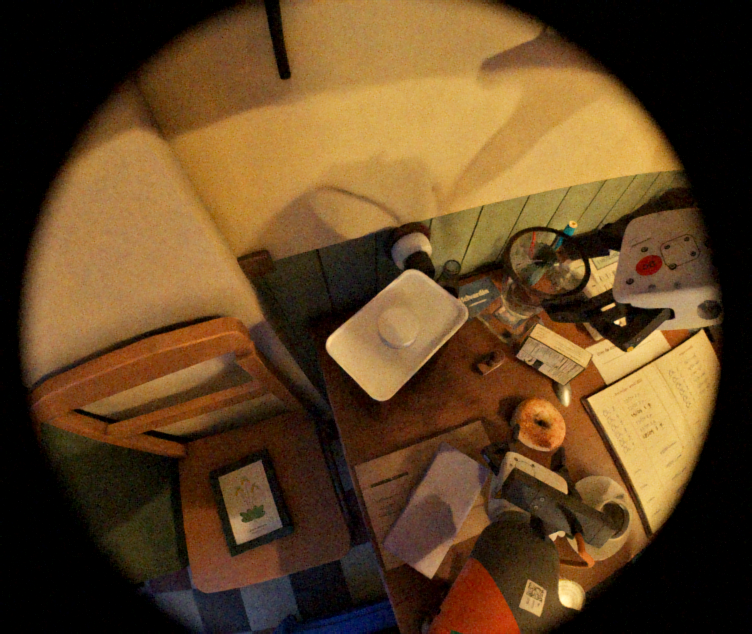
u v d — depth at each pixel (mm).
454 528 450
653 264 208
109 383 392
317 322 639
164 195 262
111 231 270
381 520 476
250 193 350
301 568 686
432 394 568
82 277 300
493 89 323
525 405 522
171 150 270
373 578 1035
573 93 349
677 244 197
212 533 720
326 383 583
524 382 573
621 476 489
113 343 415
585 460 506
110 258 296
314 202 392
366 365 343
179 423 793
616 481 486
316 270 514
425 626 390
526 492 305
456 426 542
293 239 437
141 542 639
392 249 504
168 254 321
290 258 469
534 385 569
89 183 222
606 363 581
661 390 541
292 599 1005
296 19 214
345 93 285
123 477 672
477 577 281
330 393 573
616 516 436
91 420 511
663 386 547
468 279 676
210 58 219
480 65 293
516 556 289
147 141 218
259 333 529
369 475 506
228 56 223
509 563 283
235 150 299
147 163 232
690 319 192
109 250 287
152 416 554
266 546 708
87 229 257
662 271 200
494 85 318
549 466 506
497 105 343
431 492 472
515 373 581
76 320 349
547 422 515
